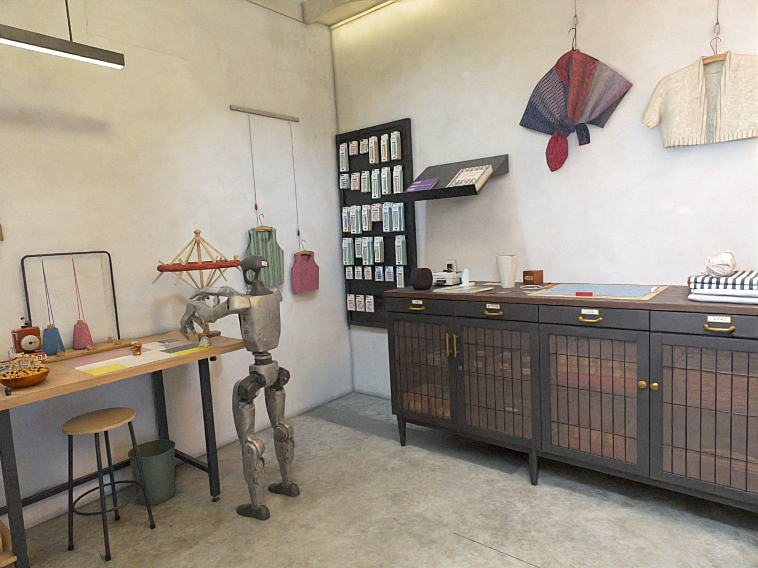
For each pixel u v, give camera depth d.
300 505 2.571
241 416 2.420
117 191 2.801
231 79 3.352
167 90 3.011
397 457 3.054
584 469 2.785
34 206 2.498
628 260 2.830
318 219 4.005
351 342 4.334
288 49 3.725
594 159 2.883
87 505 2.702
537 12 2.994
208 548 2.258
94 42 2.695
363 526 2.356
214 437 2.634
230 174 3.363
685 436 2.131
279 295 2.582
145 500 2.421
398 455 3.080
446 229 3.578
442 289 2.936
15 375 1.945
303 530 2.351
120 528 2.462
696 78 2.467
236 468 3.030
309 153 3.913
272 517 2.476
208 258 3.250
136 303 2.897
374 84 3.840
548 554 2.089
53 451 2.591
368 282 4.083
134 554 2.249
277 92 3.654
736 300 2.002
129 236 2.857
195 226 3.173
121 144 2.812
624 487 2.579
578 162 2.942
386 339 4.070
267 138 3.594
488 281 3.343
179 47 3.062
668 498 2.459
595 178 2.892
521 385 2.588
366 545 2.212
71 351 2.535
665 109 2.572
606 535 2.195
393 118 3.763
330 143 4.090
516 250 3.254
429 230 3.673
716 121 2.437
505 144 3.218
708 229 2.572
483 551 2.129
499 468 2.846
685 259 2.653
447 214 3.558
